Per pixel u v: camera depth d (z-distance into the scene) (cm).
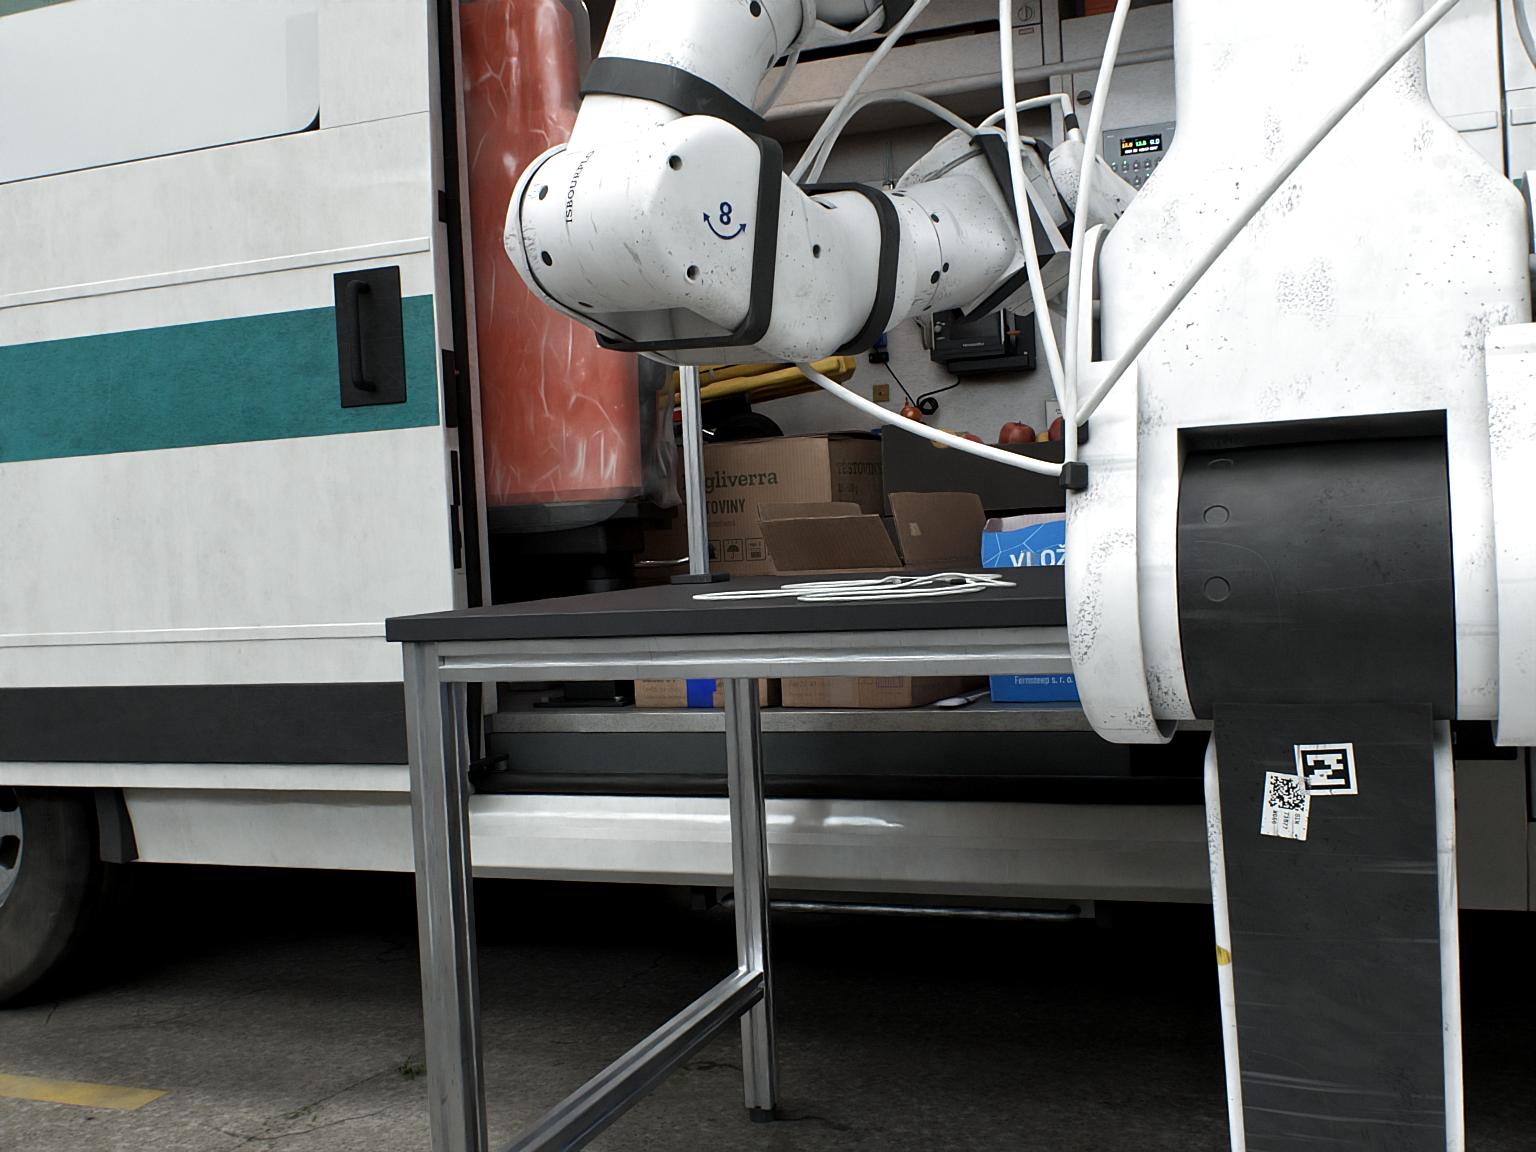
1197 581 68.9
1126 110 351.0
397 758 234.4
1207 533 69.2
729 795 212.0
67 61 256.9
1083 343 72.6
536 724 249.7
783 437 304.2
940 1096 219.1
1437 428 71.6
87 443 253.7
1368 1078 74.1
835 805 222.8
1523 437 63.6
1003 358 381.4
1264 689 69.8
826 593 136.2
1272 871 72.9
